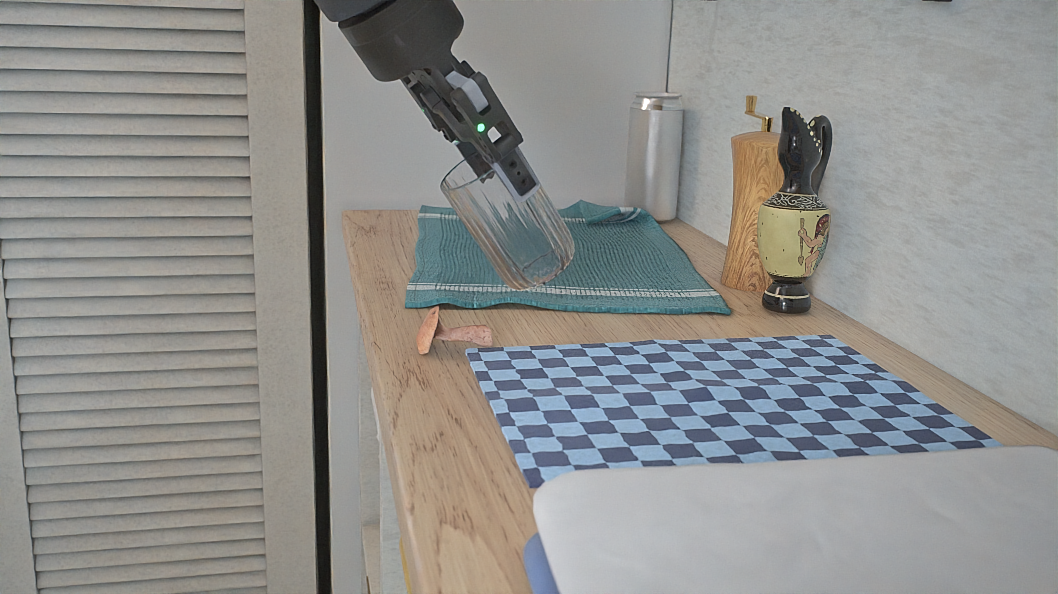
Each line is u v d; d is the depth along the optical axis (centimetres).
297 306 138.0
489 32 128.9
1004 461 53.6
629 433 63.4
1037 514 48.7
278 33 128.0
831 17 94.0
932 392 73.3
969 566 44.0
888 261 85.8
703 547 43.9
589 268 103.2
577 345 79.7
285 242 135.3
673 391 70.1
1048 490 50.9
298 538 147.4
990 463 53.3
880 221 86.9
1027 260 69.3
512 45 130.0
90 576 142.7
